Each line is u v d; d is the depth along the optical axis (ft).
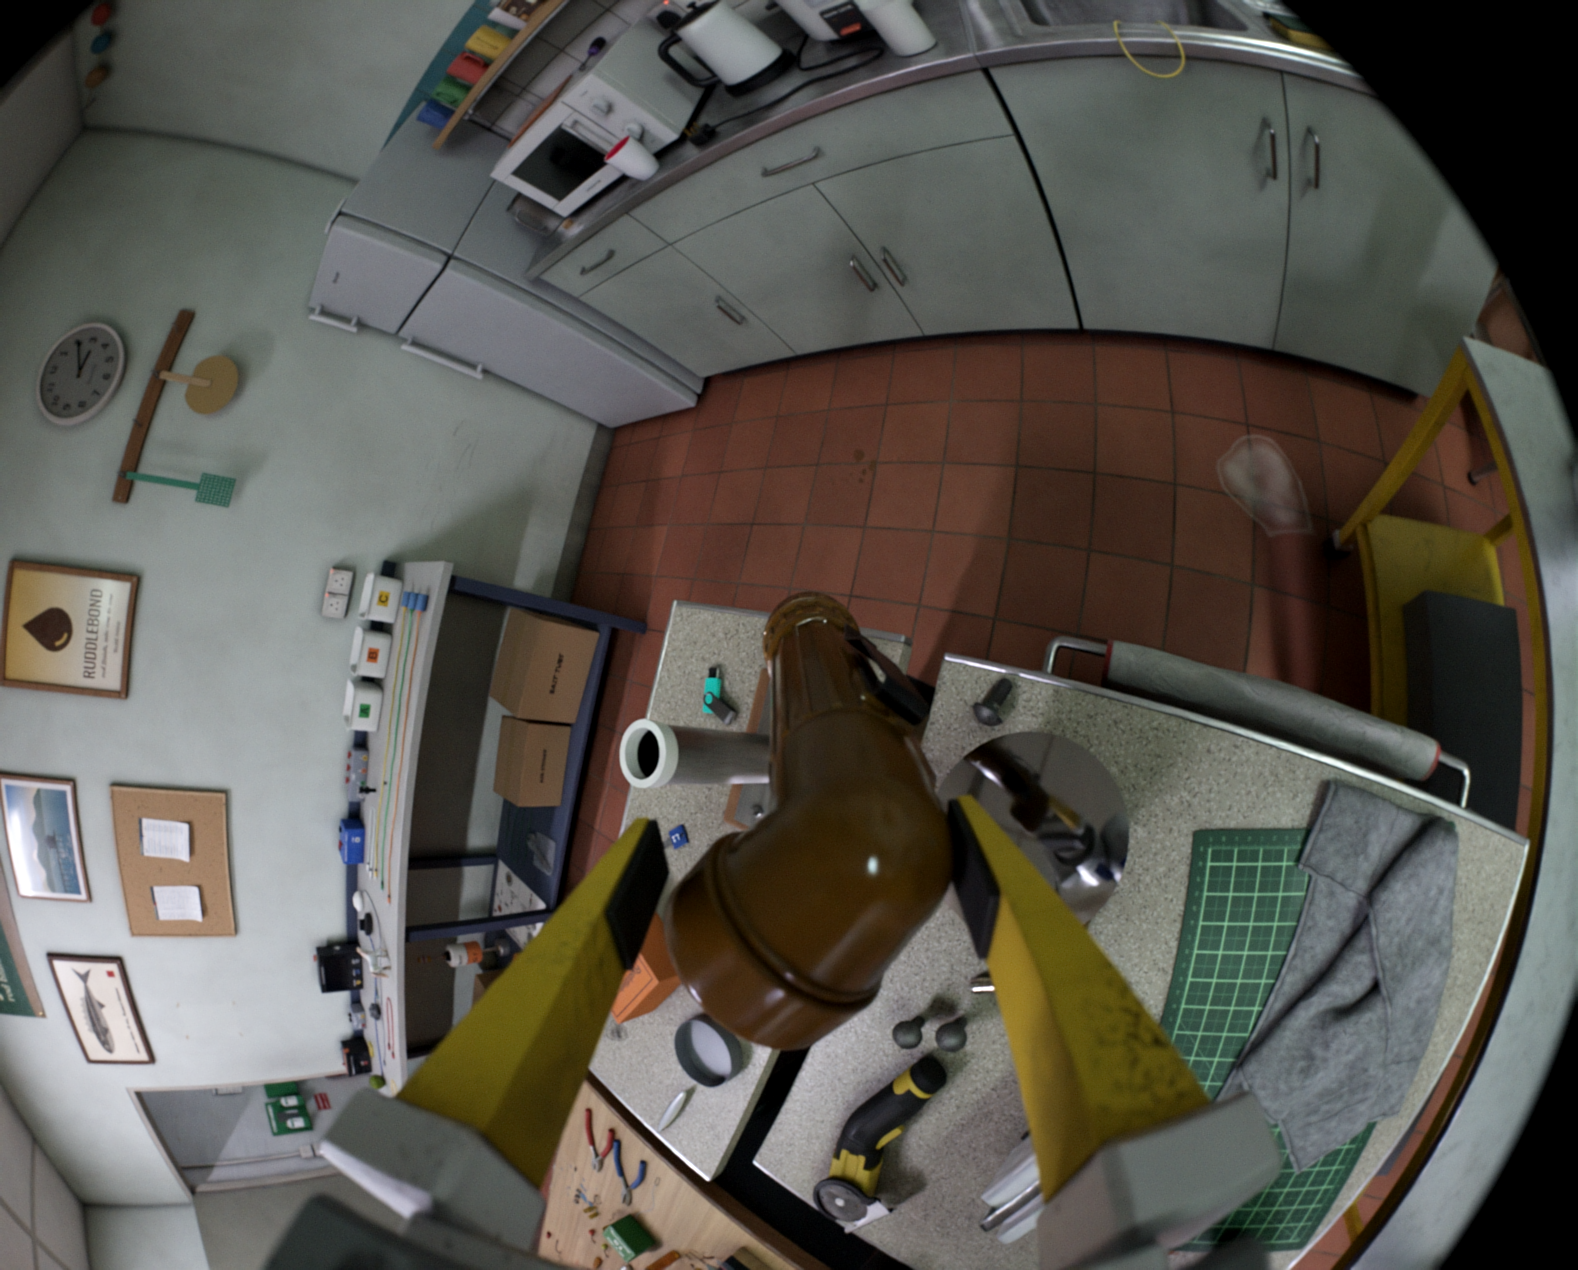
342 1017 6.121
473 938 7.612
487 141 2.883
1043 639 3.249
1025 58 0.687
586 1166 2.300
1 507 1.843
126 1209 2.627
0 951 2.129
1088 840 0.755
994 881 0.246
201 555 3.899
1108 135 0.909
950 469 3.771
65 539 2.615
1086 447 2.946
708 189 2.464
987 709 1.350
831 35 1.212
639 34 1.553
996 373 3.420
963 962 1.393
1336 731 0.705
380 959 5.172
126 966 3.655
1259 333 1.445
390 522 5.389
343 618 5.213
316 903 5.677
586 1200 2.289
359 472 4.935
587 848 6.714
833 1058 1.646
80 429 2.355
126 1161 3.021
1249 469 2.008
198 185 1.948
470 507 6.045
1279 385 1.648
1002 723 1.400
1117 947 1.071
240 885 4.874
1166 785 1.037
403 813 4.504
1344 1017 0.437
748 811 1.628
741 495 5.360
